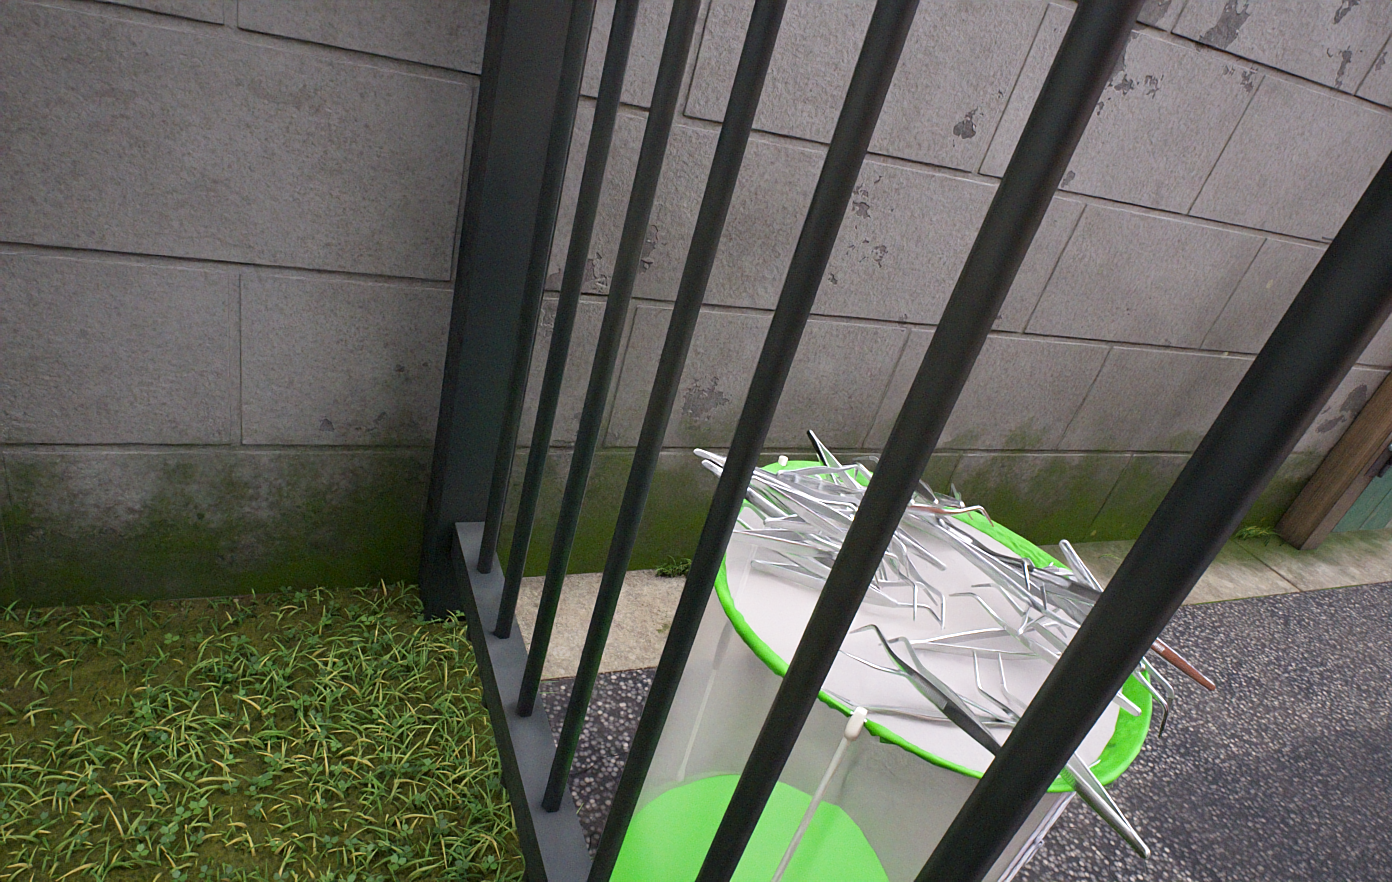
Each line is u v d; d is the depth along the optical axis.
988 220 0.284
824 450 0.717
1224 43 1.164
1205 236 1.370
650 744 0.547
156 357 0.883
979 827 0.285
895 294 1.200
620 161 0.947
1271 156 1.323
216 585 1.060
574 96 0.715
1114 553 1.752
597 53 0.874
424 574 1.122
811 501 0.614
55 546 0.956
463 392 0.945
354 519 1.080
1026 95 1.095
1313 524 1.955
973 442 1.447
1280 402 0.202
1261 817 1.188
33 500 0.920
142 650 0.977
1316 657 1.593
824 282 1.143
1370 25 1.244
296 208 0.852
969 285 0.291
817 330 1.186
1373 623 1.766
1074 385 1.460
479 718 0.984
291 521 1.050
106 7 0.714
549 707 1.047
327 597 1.116
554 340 0.723
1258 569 1.852
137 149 0.775
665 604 1.268
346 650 1.033
